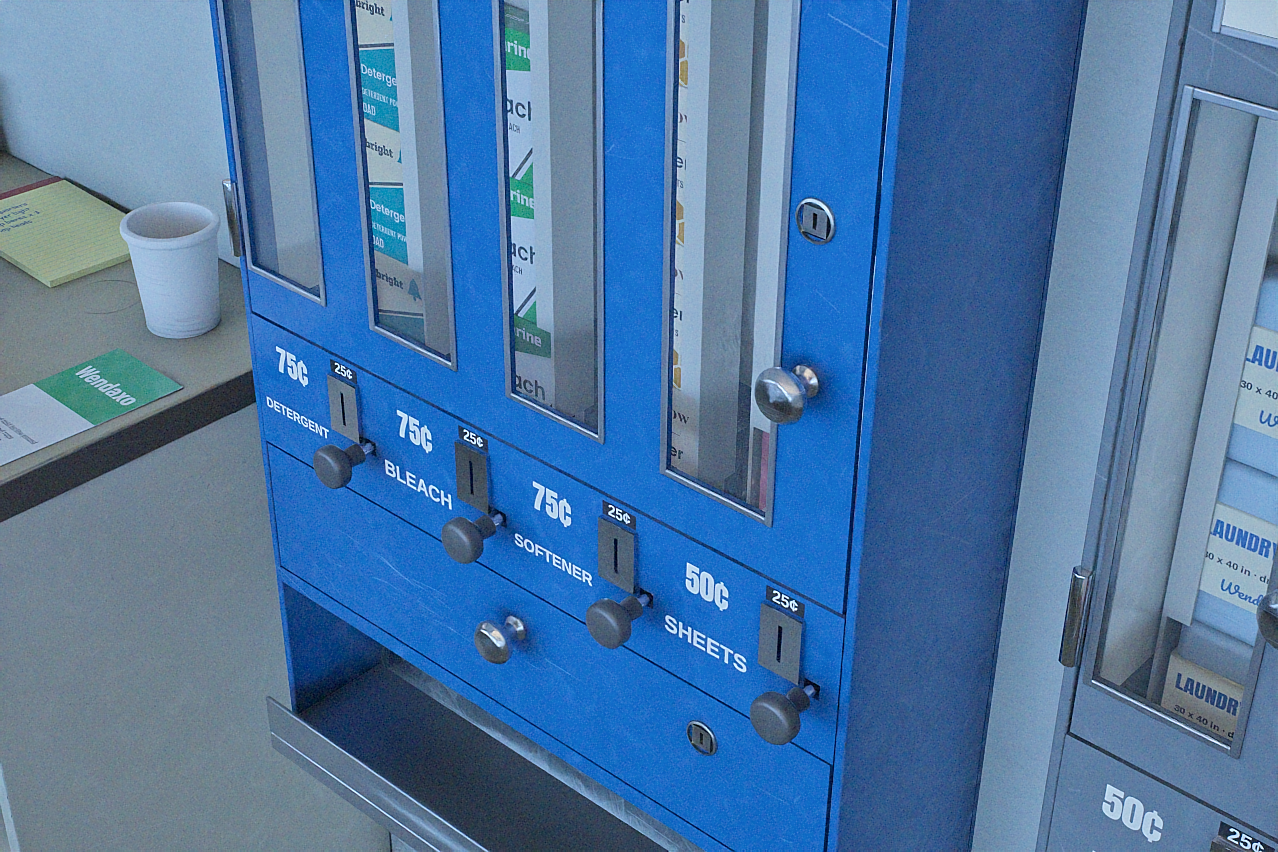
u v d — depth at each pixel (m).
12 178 1.931
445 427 1.322
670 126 1.053
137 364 1.605
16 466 1.471
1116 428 0.930
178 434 1.569
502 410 1.268
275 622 1.747
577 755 1.371
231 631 1.707
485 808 1.549
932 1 0.929
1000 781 1.343
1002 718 1.317
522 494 1.290
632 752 1.322
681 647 1.236
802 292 1.037
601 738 1.341
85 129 1.860
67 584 1.542
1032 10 1.007
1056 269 1.137
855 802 1.205
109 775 1.657
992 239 1.068
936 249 1.023
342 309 1.351
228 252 1.770
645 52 1.047
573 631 1.313
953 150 0.998
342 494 1.451
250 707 1.763
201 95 1.696
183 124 1.735
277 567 1.568
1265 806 0.959
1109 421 0.930
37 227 1.819
